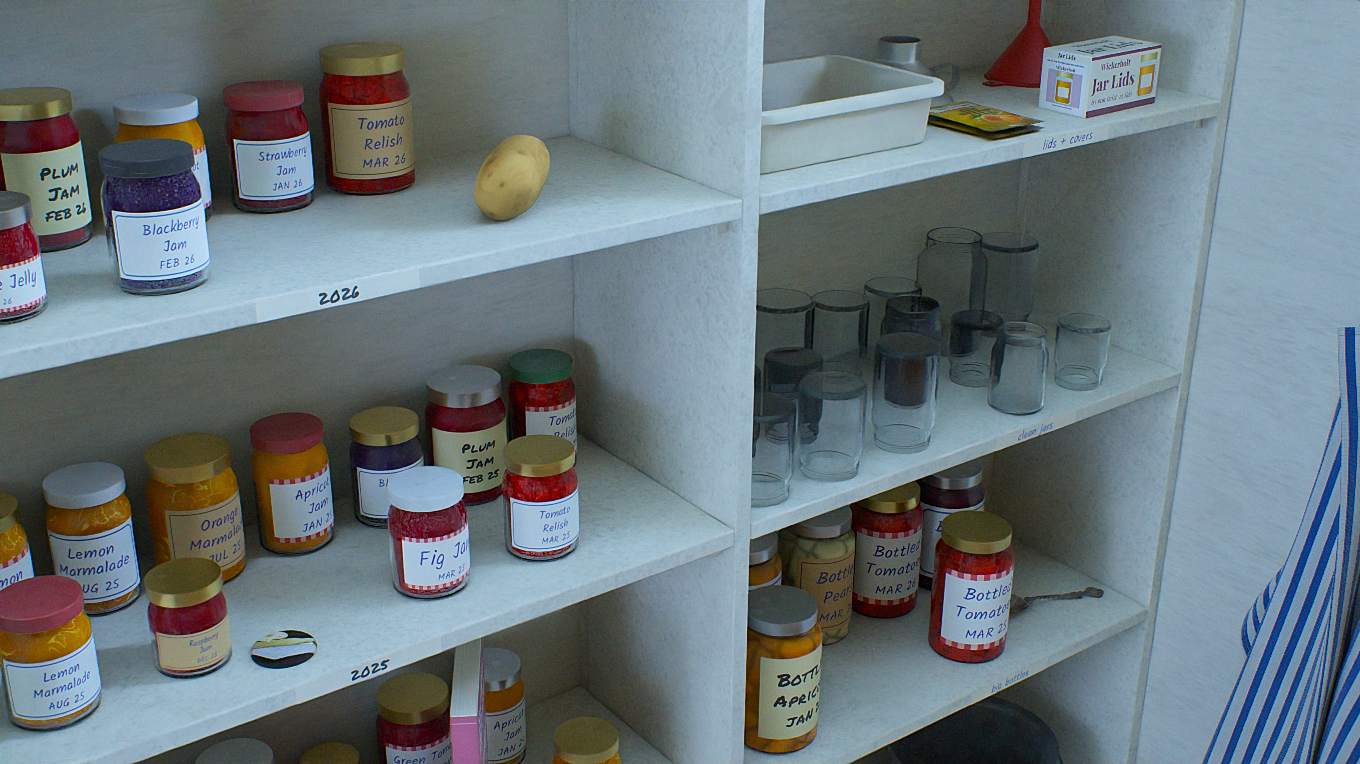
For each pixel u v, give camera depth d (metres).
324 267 1.275
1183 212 1.949
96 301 1.196
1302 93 1.806
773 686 1.788
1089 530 2.196
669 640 1.759
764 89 1.725
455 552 1.458
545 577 1.509
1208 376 2.001
